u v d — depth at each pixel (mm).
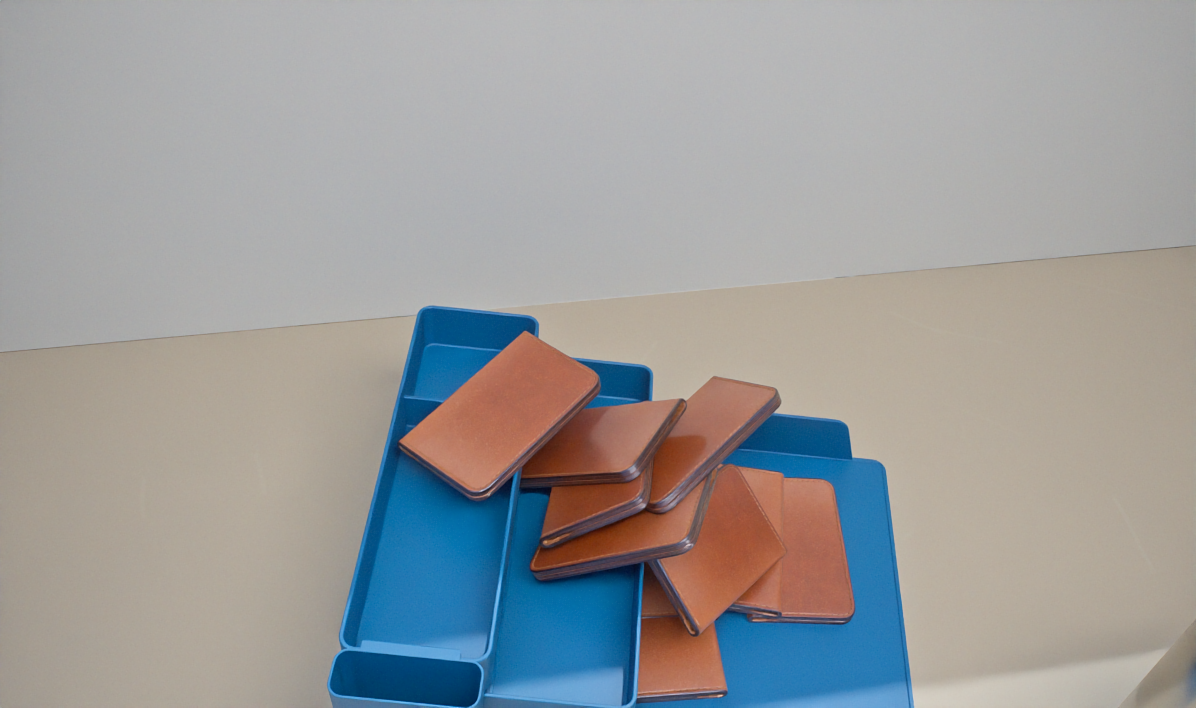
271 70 710
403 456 697
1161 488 829
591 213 847
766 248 909
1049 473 830
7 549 727
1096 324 937
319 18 691
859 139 845
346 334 869
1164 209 969
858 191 884
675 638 705
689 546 624
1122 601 763
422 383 736
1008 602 756
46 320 819
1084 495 820
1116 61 839
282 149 753
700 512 639
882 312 928
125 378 825
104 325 833
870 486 804
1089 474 833
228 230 793
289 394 827
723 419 686
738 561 703
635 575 689
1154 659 736
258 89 718
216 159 749
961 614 747
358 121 749
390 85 734
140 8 664
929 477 820
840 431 796
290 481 777
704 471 657
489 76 744
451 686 592
